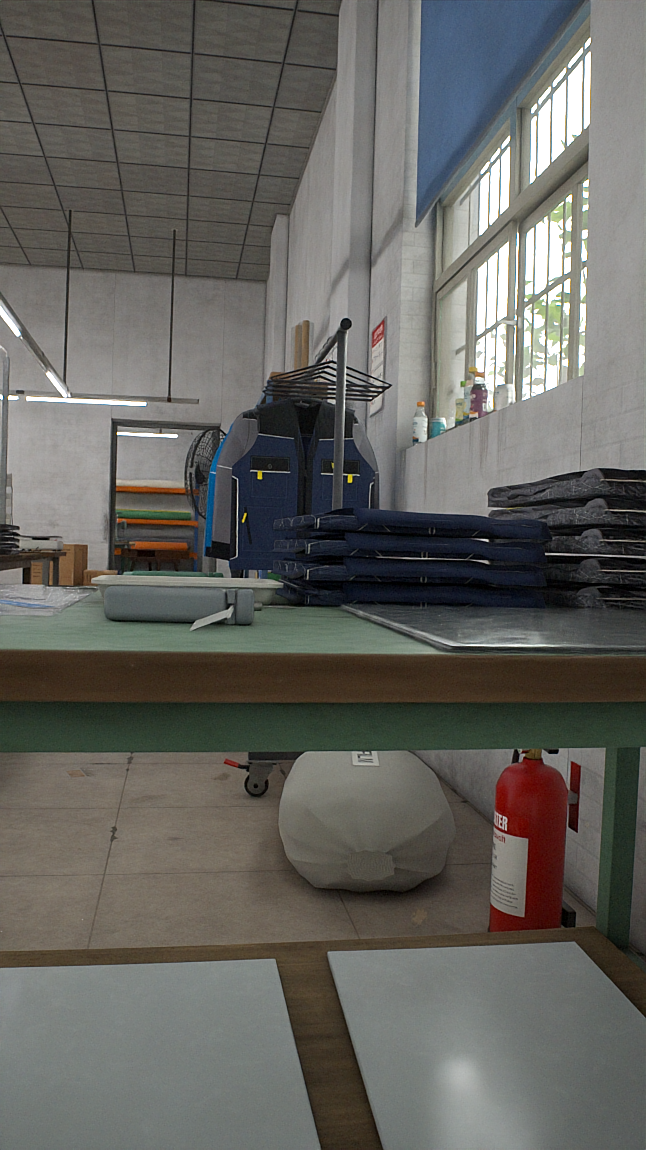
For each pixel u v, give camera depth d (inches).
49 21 204.75
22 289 395.67
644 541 39.20
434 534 39.45
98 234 353.07
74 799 107.91
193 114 251.01
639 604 39.83
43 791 110.84
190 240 358.29
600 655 22.12
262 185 301.06
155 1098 35.62
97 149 275.00
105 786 114.30
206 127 258.98
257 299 413.39
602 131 79.17
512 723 23.30
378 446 169.23
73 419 401.81
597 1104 35.63
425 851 79.56
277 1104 35.54
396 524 37.57
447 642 22.17
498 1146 32.90
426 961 48.62
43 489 400.87
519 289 119.40
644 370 71.57
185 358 409.02
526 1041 40.50
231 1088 36.54
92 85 235.09
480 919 75.74
